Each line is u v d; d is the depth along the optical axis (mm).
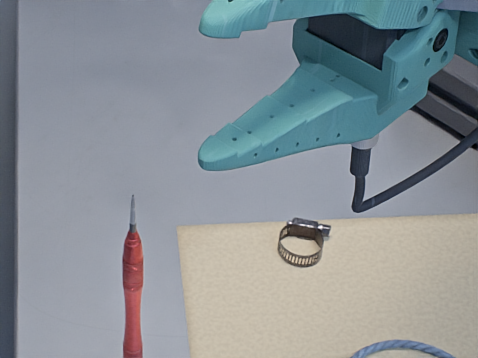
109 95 861
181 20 917
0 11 980
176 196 802
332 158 831
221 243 777
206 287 754
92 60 884
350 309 748
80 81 869
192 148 831
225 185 810
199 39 904
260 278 760
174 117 850
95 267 760
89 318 735
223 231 784
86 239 775
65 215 787
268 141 432
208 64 887
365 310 748
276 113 442
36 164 815
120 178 810
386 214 800
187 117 850
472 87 817
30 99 855
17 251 766
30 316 734
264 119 440
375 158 833
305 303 749
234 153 423
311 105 448
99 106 853
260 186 811
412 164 831
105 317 736
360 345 731
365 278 764
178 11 924
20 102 852
